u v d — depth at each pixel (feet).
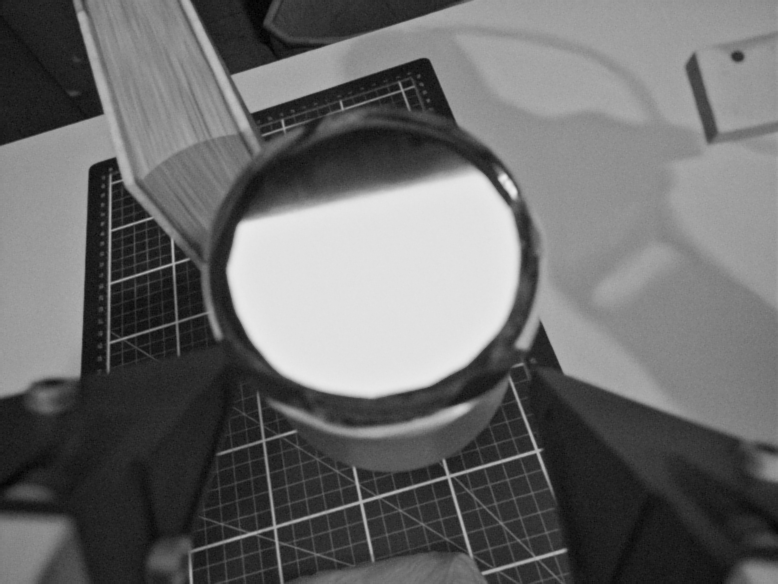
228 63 3.395
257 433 1.148
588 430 0.280
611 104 1.389
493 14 1.618
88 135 1.694
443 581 0.925
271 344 0.269
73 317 1.384
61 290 1.431
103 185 1.569
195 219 0.708
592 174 1.304
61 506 0.173
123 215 1.501
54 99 3.752
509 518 0.990
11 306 1.437
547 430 0.348
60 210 1.567
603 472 0.260
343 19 2.474
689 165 1.268
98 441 0.229
